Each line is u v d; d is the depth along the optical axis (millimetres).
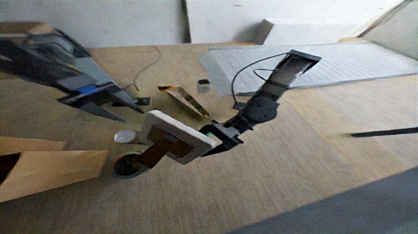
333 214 119
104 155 475
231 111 669
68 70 260
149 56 970
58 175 317
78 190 414
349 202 131
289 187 458
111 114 259
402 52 1274
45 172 292
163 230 367
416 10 1137
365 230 95
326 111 712
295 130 617
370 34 1437
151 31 1011
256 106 235
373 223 100
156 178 450
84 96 232
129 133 393
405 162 546
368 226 98
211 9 904
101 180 436
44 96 657
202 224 380
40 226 357
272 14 1035
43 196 399
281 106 715
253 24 1090
